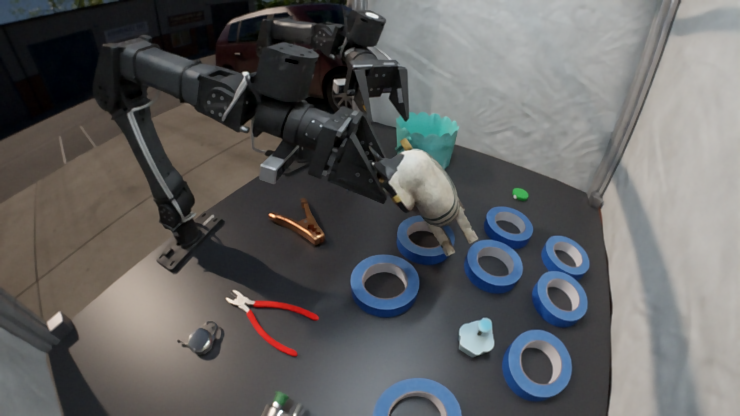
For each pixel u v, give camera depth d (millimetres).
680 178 311
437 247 539
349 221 629
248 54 3360
